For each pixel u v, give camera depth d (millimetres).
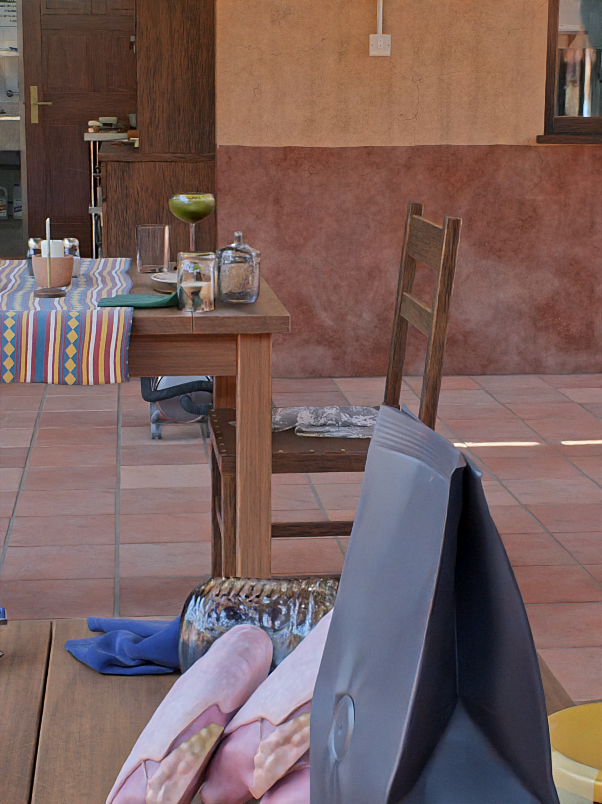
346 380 6166
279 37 5946
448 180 6128
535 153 6146
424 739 401
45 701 990
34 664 1053
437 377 2966
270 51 5952
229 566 2993
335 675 455
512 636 402
